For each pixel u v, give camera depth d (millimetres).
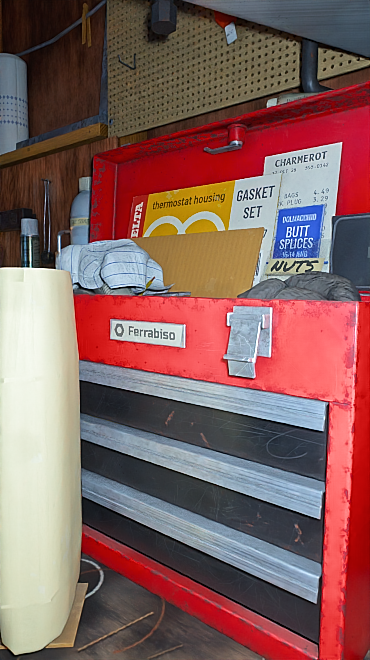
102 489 429
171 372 364
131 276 468
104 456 442
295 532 318
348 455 279
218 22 783
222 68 821
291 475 316
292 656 313
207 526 358
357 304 269
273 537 330
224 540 343
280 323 301
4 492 298
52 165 1146
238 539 340
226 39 812
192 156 689
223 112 937
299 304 291
